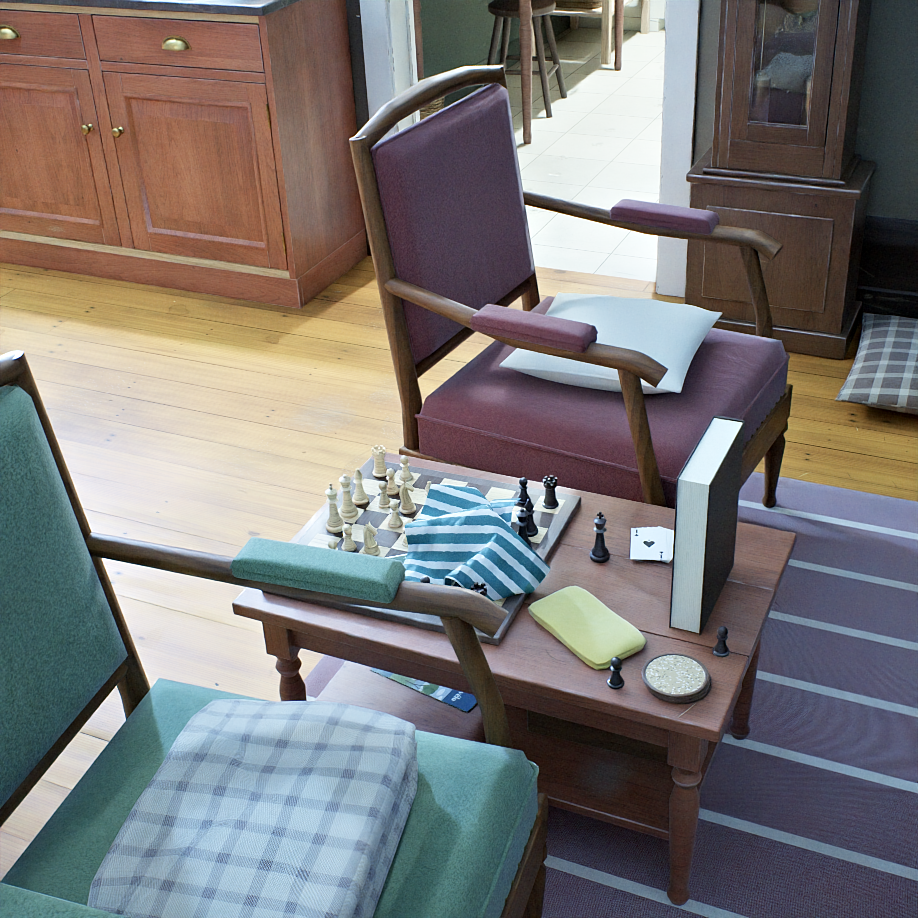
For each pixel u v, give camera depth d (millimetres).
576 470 2416
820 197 3347
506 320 2282
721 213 3474
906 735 2280
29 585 1591
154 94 3816
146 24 3706
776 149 3354
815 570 2708
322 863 1411
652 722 1766
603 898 2007
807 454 3120
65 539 1655
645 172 4932
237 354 3737
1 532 1541
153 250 4119
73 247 4265
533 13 5430
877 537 2800
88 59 3854
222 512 3019
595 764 2065
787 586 2666
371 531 2057
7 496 1549
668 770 2046
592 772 2050
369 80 4013
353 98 4057
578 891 2021
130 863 1431
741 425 1891
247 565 1690
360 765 1529
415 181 2429
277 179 3787
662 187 3783
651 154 5113
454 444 2544
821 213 3367
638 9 6839
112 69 3835
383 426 3334
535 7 5460
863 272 3658
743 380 2545
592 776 2043
